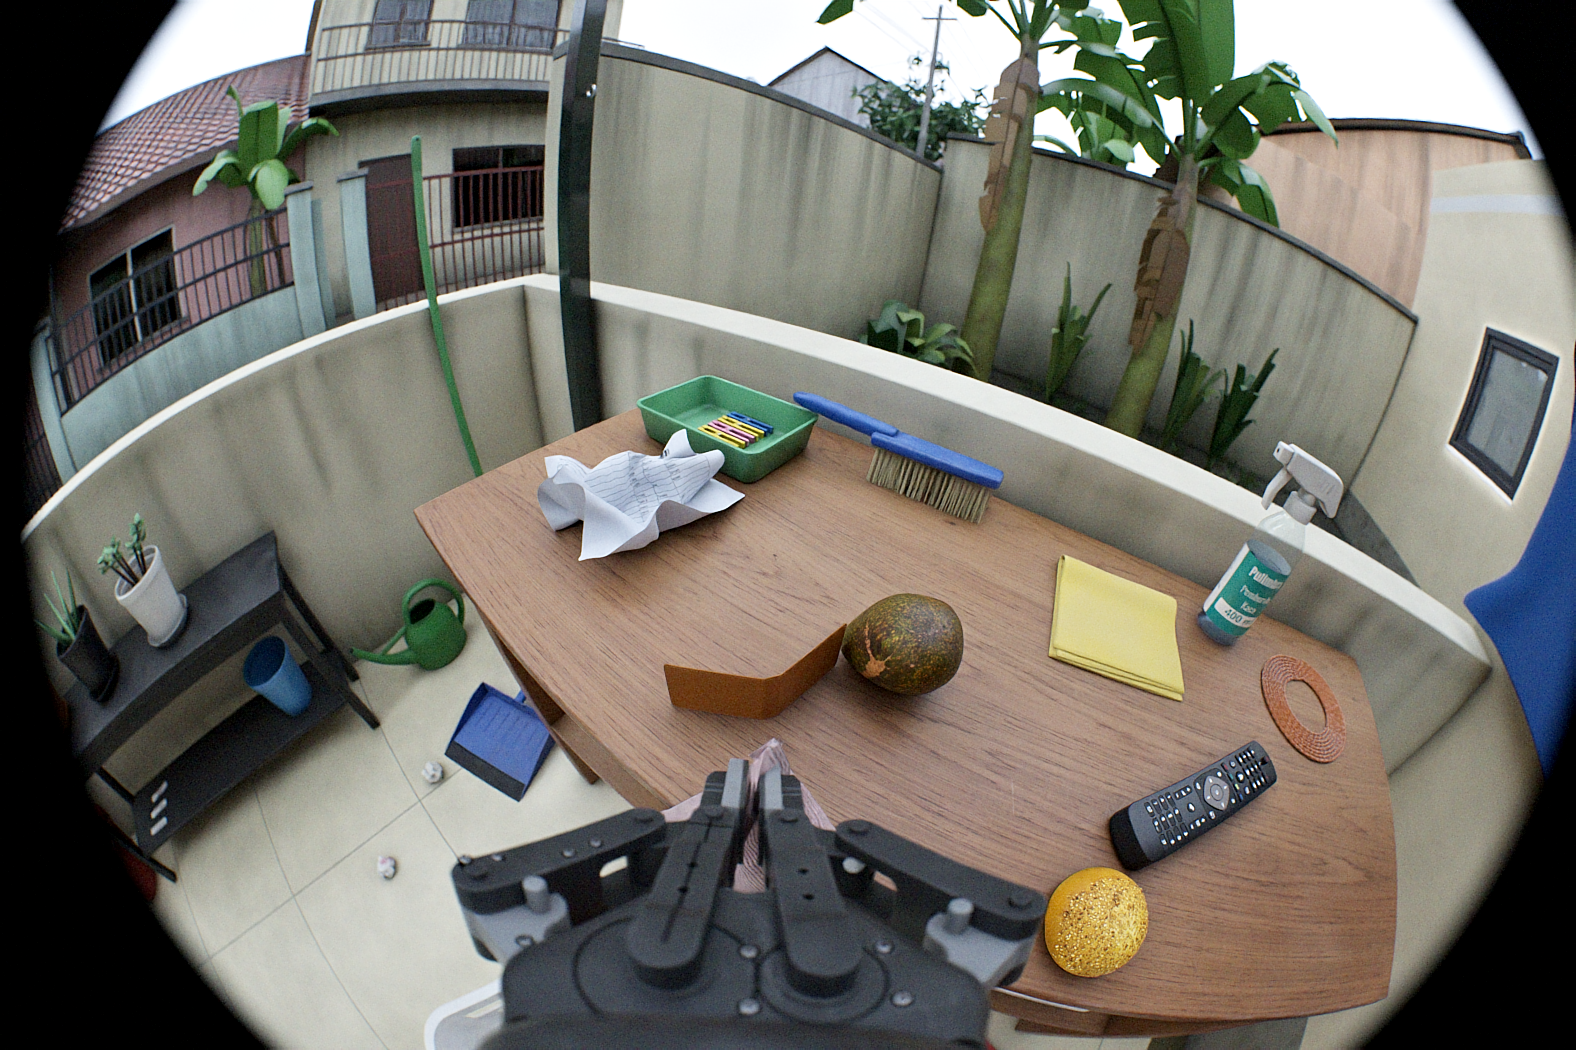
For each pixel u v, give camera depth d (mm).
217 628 341
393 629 953
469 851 584
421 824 586
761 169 1570
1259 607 334
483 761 764
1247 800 201
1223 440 2375
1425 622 244
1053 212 2736
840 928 55
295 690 545
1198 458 2662
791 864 78
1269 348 2207
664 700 296
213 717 380
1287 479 297
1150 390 2436
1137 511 492
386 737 716
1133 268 2595
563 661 306
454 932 419
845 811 243
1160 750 274
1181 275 2007
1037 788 257
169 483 309
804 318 2277
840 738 289
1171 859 193
